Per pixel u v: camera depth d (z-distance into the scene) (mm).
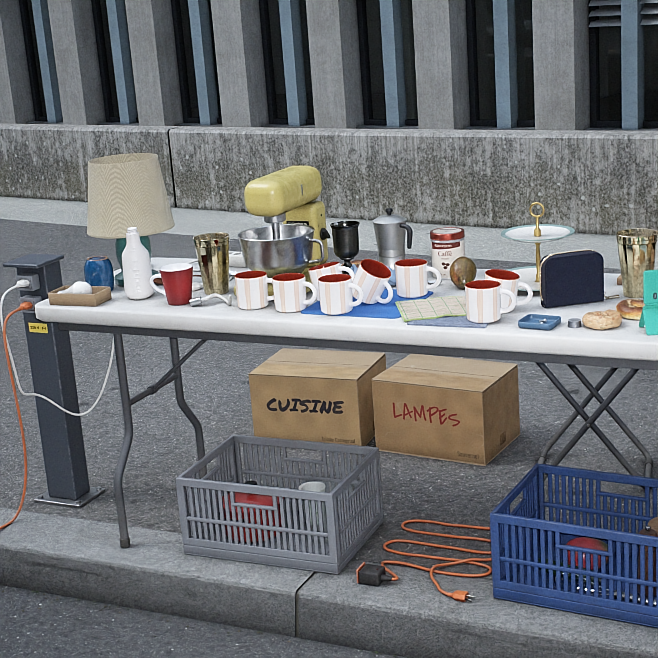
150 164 3518
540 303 3114
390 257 3465
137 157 3660
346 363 4367
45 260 3792
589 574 3061
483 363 4256
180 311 3295
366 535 3578
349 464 3683
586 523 3408
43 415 3954
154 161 3536
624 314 2922
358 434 4244
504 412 4155
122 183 3481
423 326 2992
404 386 4121
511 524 3125
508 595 3186
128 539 3651
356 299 3272
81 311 3399
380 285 3177
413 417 4136
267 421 4362
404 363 4319
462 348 2951
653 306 2801
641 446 3982
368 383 4299
